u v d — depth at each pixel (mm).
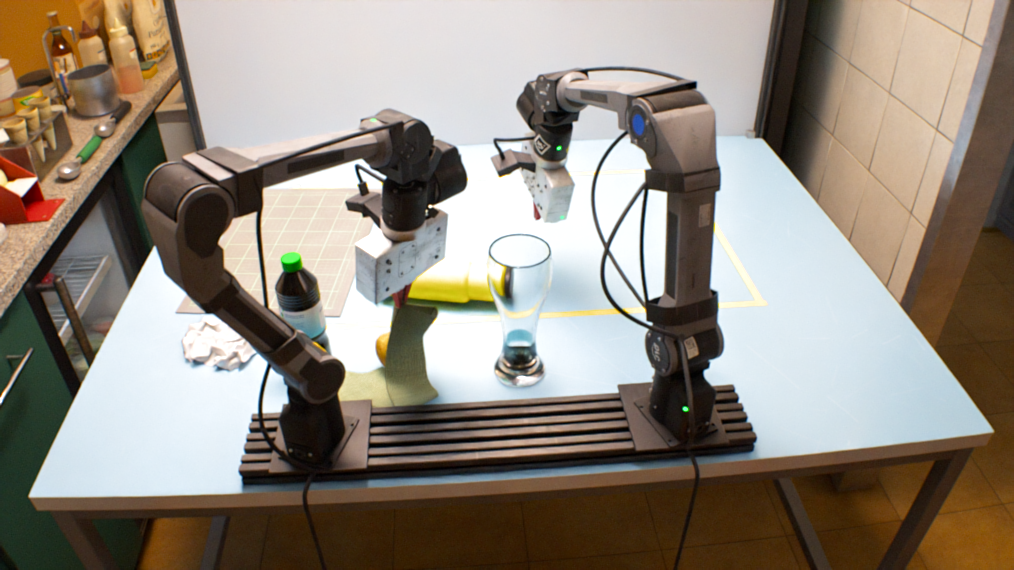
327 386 901
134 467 987
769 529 1862
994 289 2692
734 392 1060
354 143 808
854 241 1816
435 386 1117
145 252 1899
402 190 900
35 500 943
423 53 1655
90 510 975
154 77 2027
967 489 1929
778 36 1663
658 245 1424
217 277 738
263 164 702
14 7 1905
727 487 1979
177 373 1144
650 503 1944
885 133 1635
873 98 1671
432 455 969
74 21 1963
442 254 1034
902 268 1607
